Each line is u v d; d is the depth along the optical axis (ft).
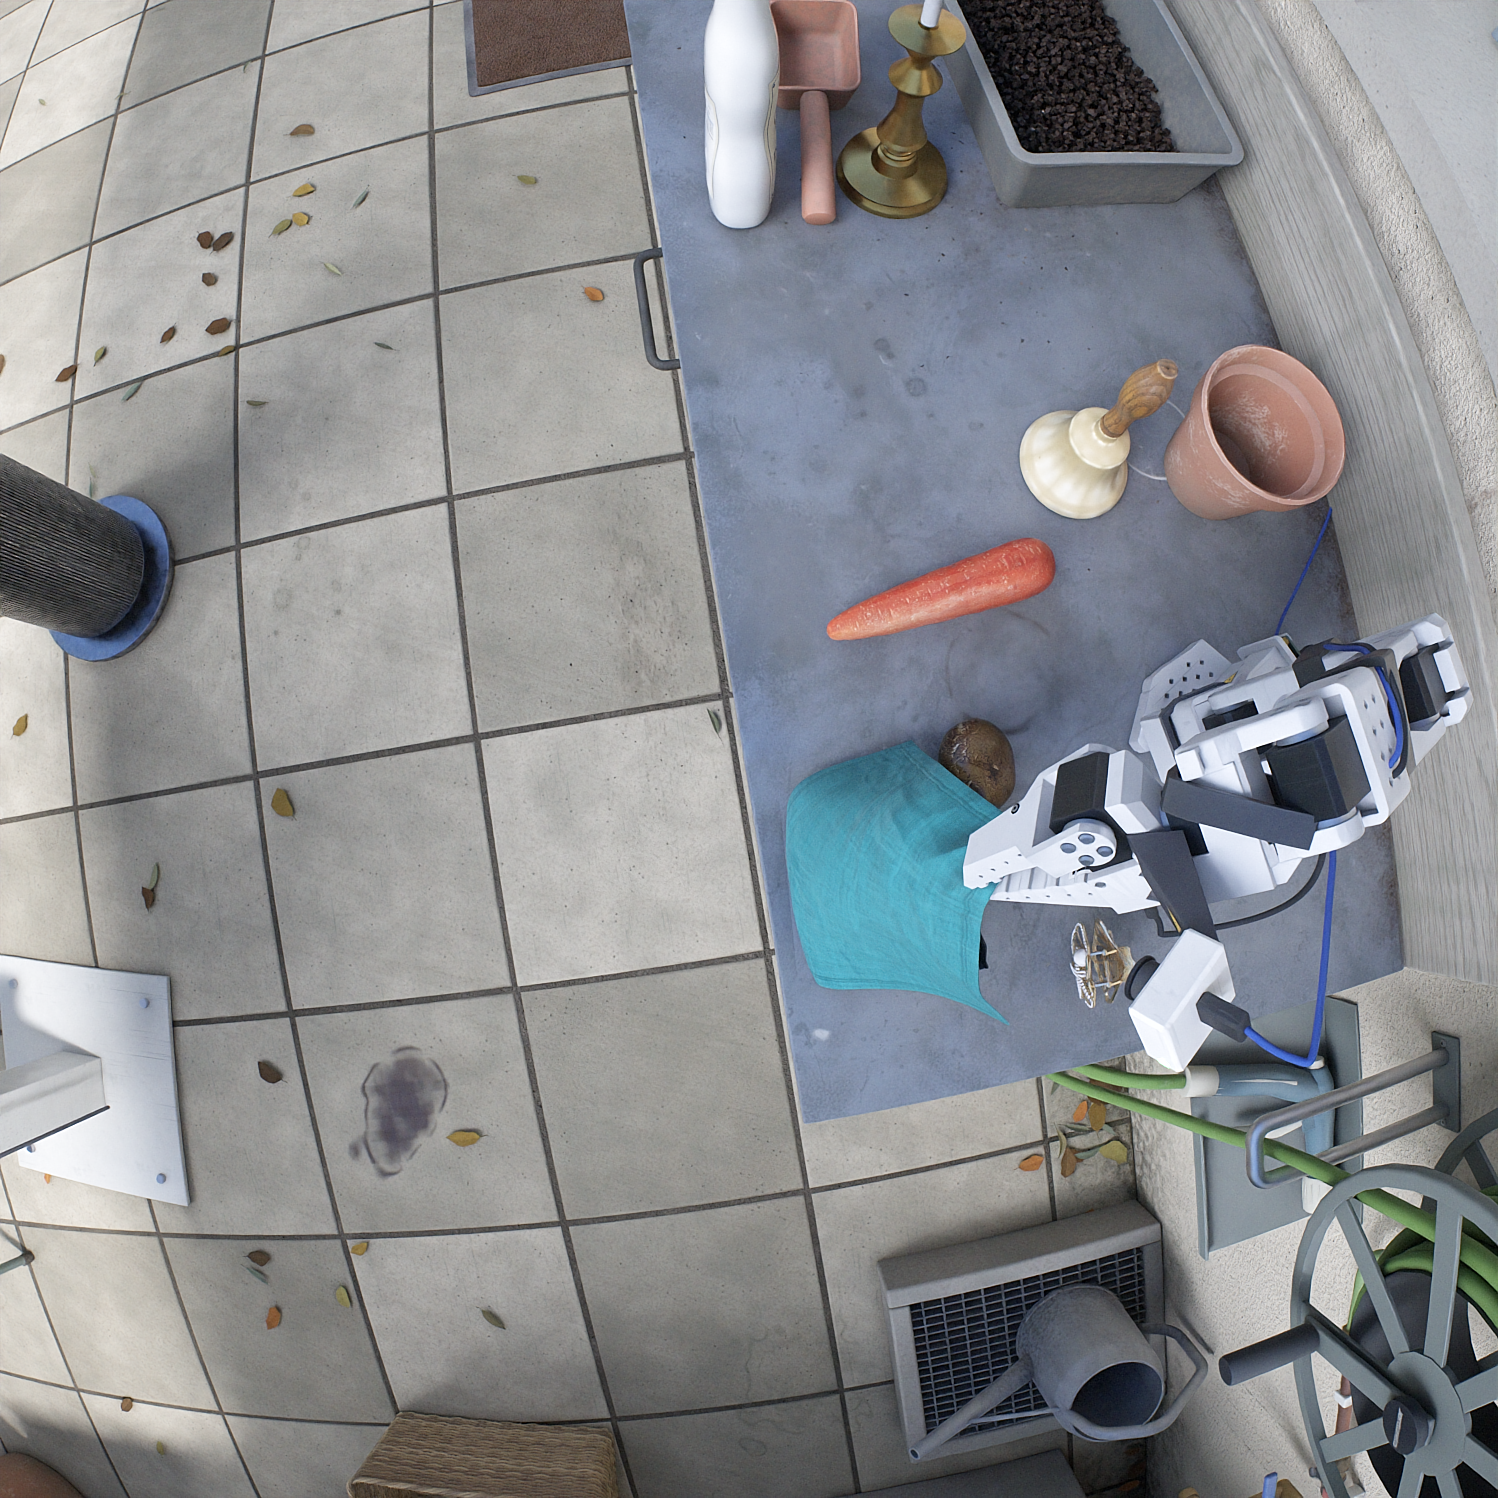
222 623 4.720
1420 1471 1.221
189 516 4.764
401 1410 4.367
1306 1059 0.777
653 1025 4.595
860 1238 4.518
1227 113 1.935
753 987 4.619
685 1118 4.556
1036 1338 3.938
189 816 4.632
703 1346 4.451
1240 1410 3.249
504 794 4.674
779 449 2.000
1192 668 1.921
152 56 5.063
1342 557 2.001
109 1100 4.435
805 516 1.989
